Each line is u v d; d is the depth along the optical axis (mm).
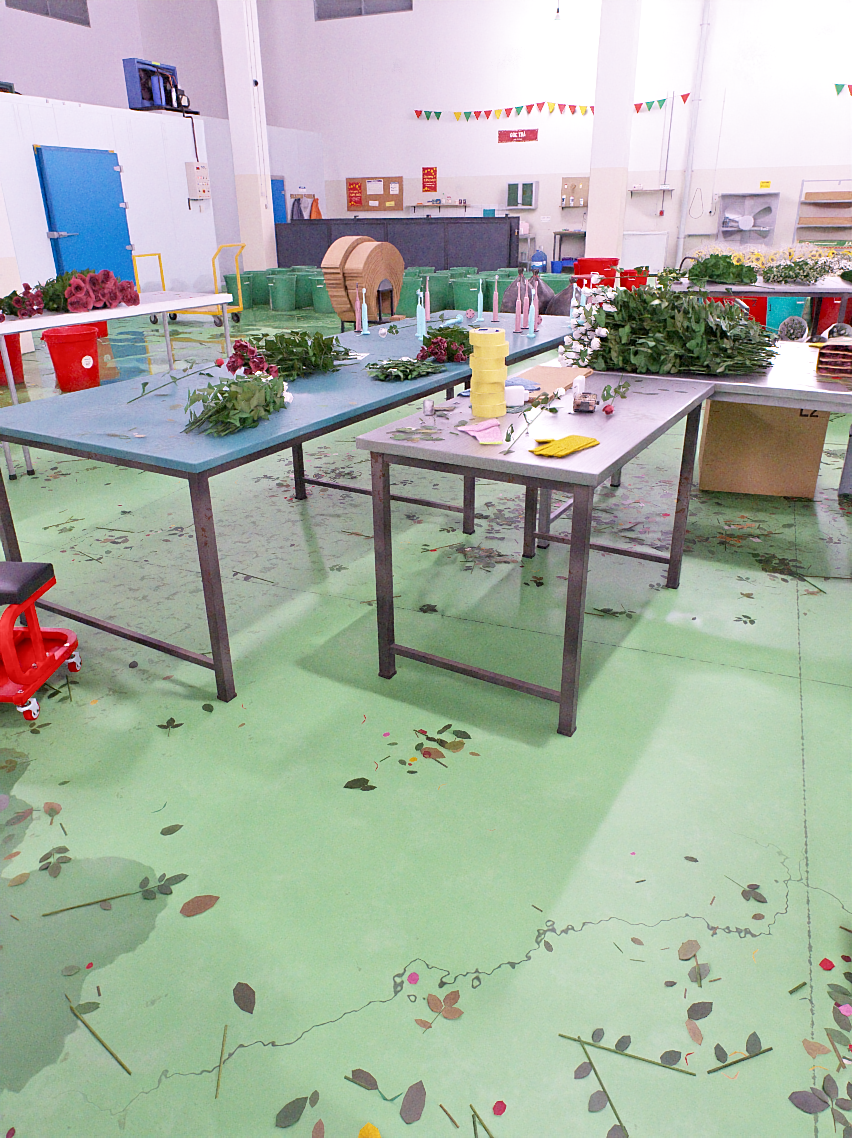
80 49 18093
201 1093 1395
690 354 3028
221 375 3278
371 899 1780
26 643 2684
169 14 19208
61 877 1852
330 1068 1432
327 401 2808
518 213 17926
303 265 15136
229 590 3235
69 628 2960
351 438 5336
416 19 17210
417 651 2530
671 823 1983
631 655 2722
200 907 1764
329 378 3186
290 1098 1384
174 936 1697
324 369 3194
